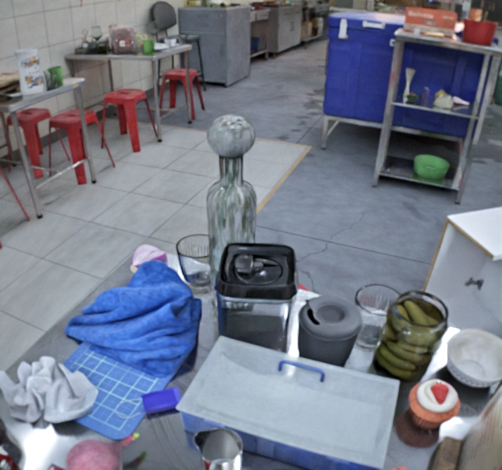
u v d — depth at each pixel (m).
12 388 0.571
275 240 2.285
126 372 0.662
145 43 3.093
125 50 3.167
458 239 1.556
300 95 4.750
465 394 0.624
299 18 7.171
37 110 2.900
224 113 4.131
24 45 2.900
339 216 2.502
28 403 0.556
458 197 2.631
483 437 0.441
